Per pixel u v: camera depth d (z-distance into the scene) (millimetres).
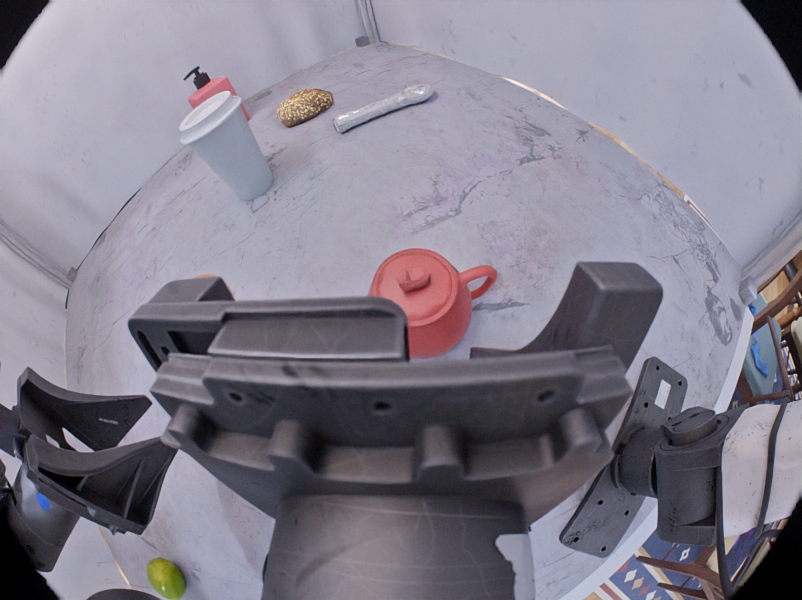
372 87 479
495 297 275
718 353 192
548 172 329
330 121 444
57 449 57
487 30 373
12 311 216
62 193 341
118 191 490
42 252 355
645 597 391
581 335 51
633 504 156
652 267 255
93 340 356
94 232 490
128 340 334
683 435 96
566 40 279
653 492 119
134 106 379
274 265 333
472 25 386
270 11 419
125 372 311
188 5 278
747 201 164
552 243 288
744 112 99
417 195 341
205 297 52
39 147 208
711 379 185
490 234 304
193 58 397
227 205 400
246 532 209
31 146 183
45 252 365
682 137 228
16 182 185
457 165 353
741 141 131
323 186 374
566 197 310
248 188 368
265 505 52
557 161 336
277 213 368
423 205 333
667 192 291
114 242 462
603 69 268
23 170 194
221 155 299
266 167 377
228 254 356
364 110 400
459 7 365
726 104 122
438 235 313
